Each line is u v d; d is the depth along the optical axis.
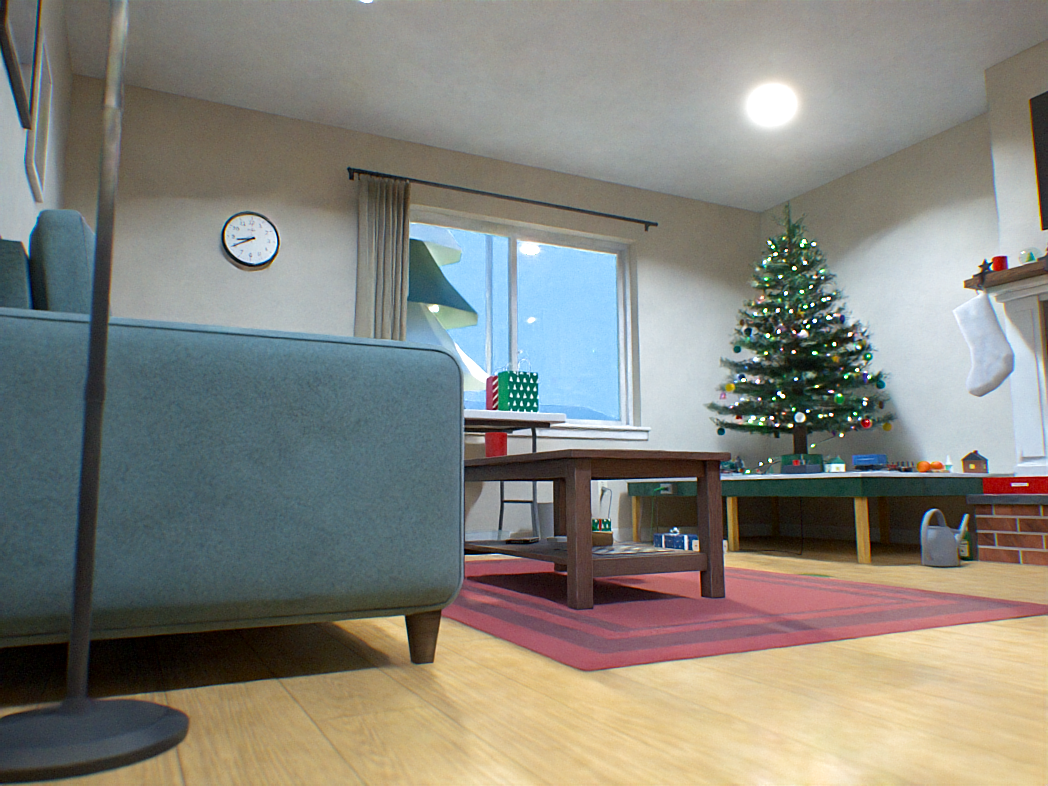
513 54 3.814
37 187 2.735
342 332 4.426
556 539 2.890
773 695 1.237
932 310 4.661
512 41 3.704
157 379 1.284
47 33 2.916
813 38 3.695
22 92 2.254
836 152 4.943
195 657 1.552
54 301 1.414
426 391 1.494
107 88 1.116
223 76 3.999
